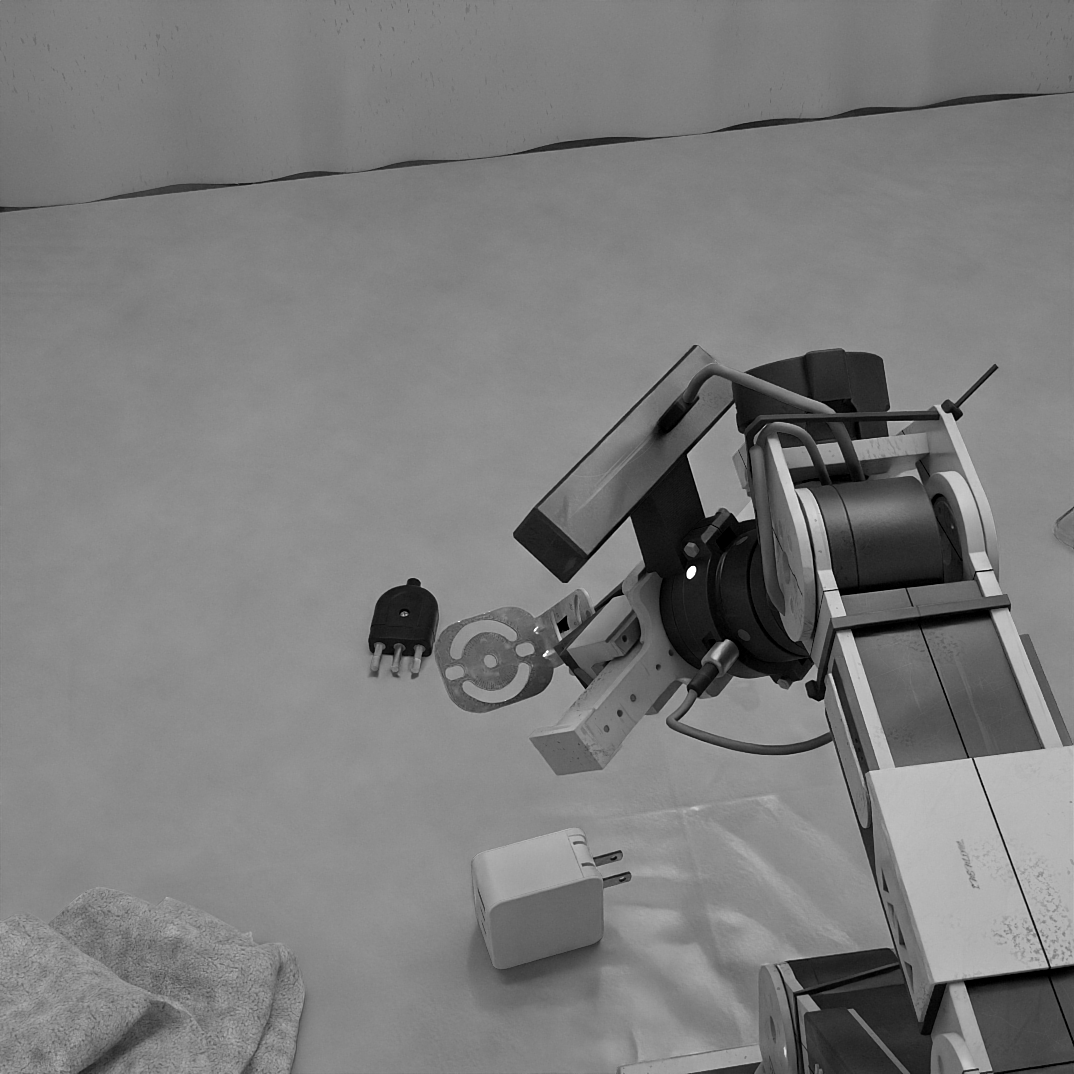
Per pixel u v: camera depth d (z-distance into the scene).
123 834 1.071
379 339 1.405
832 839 1.053
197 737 1.122
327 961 1.004
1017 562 1.211
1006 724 0.586
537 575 1.215
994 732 0.584
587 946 1.006
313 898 1.034
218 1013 0.942
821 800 1.074
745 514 0.837
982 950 0.529
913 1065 0.671
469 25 1.497
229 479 1.293
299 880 1.044
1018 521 1.239
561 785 1.087
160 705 1.142
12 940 0.976
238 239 1.507
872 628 0.613
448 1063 0.957
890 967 0.764
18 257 1.498
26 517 1.271
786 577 0.660
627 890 1.032
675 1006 0.978
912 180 1.541
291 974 0.978
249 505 1.273
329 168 1.575
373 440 1.319
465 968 0.998
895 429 1.311
